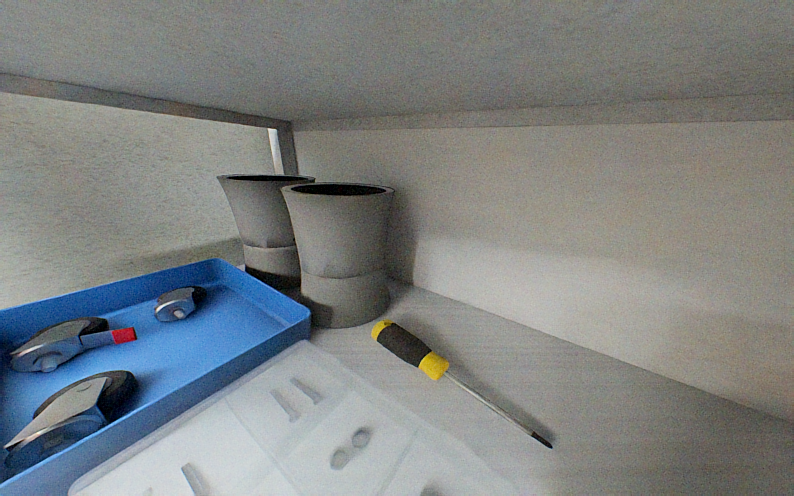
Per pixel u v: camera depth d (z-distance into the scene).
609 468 0.181
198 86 0.232
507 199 0.292
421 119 0.309
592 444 0.197
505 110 0.255
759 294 0.207
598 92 0.184
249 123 0.397
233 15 0.107
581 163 0.241
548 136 0.247
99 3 0.104
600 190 0.240
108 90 0.272
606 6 0.088
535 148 0.257
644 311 0.257
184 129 0.396
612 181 0.233
